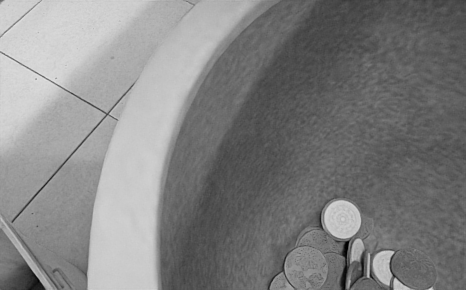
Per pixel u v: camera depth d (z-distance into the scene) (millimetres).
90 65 808
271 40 355
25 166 709
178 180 327
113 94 776
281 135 494
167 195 307
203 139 355
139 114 226
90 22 859
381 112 509
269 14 326
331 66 435
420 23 399
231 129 403
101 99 771
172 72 239
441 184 551
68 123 747
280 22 345
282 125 479
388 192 597
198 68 241
